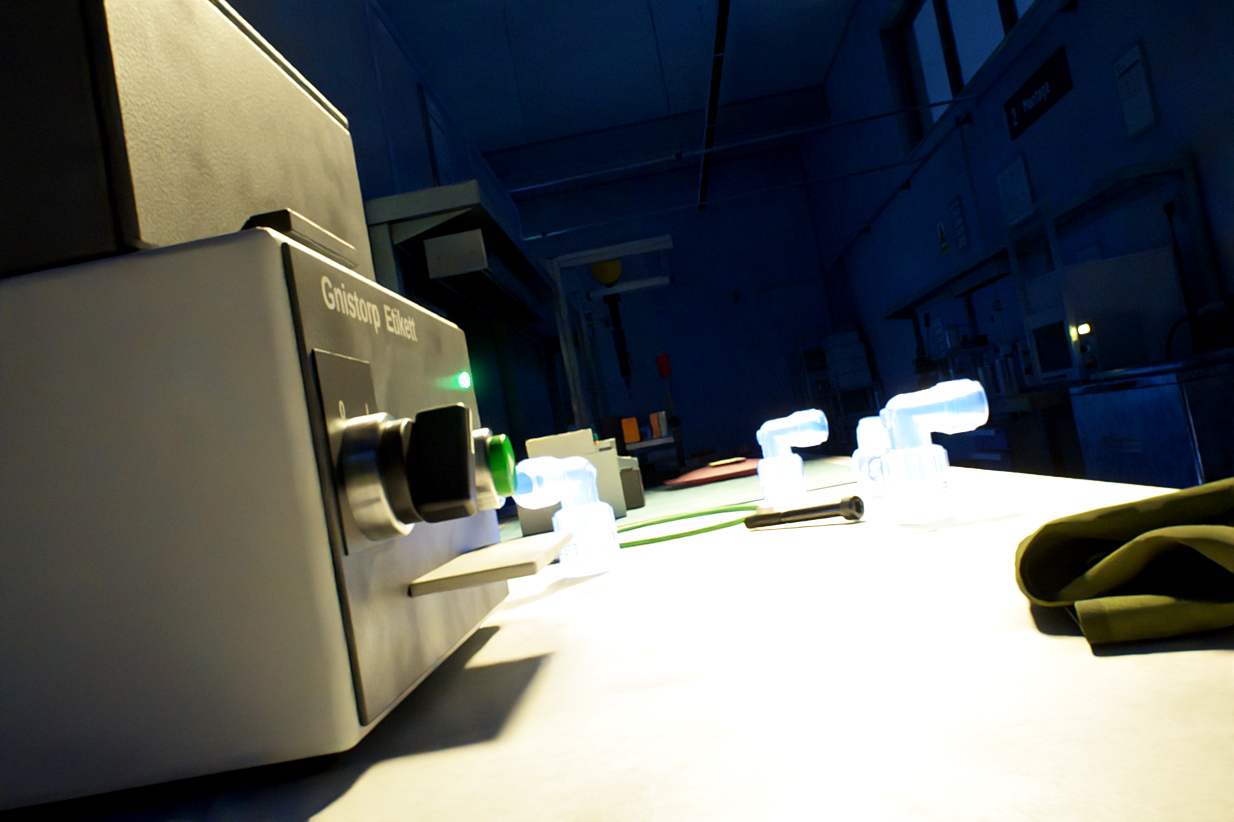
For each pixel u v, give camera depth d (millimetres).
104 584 212
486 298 2391
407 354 303
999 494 510
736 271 11329
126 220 218
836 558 395
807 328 11251
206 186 258
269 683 209
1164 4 3560
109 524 213
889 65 7234
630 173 11276
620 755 193
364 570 228
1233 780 132
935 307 7139
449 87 7852
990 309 5989
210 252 215
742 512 692
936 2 6202
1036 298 3974
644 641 300
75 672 212
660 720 212
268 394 212
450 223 2120
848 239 9657
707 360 11293
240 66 298
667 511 813
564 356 3061
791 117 9466
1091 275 3656
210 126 268
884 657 229
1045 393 3526
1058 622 231
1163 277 3642
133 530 213
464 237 2043
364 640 219
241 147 287
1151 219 3928
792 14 7687
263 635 210
